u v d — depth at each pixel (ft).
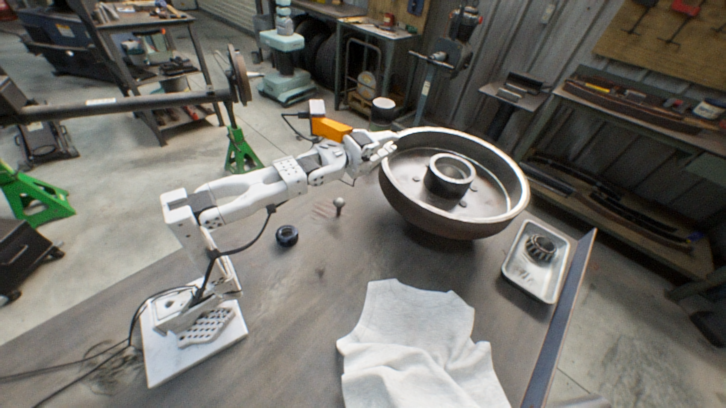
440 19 7.598
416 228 2.071
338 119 8.830
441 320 1.524
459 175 1.965
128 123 7.387
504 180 2.011
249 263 1.700
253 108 8.751
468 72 7.750
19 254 3.691
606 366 4.091
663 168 5.858
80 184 5.589
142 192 5.622
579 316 4.659
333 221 2.030
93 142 6.631
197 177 6.133
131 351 1.286
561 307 1.626
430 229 1.600
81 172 5.843
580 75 5.907
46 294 3.948
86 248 4.561
